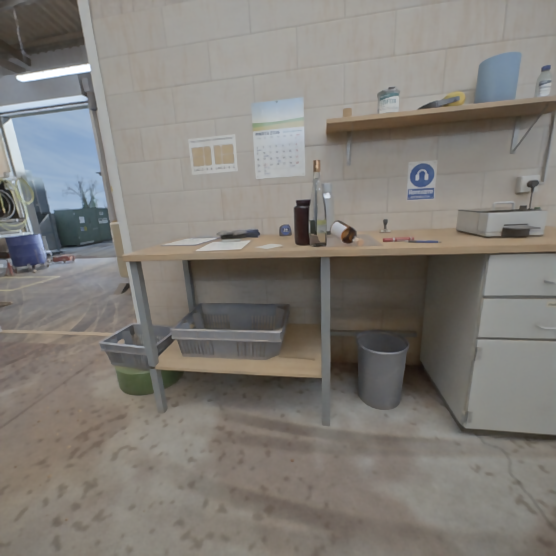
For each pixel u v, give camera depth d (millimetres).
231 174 1719
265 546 910
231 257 1202
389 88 1332
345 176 1620
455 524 943
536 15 1306
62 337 2549
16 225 5974
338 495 1055
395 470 1140
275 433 1359
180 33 1563
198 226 1839
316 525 961
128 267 1988
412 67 1435
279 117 1592
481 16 1340
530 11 1306
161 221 1871
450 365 1368
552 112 1392
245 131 1642
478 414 1219
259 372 1363
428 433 1308
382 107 1374
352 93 1507
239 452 1264
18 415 1574
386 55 1439
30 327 2820
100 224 10375
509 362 1140
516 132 1431
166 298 2016
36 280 4886
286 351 1536
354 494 1056
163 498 1079
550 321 1076
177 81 1630
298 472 1154
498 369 1154
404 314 1772
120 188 1844
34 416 1559
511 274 1055
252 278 1872
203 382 1788
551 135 1403
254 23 1495
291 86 1544
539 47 1335
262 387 1709
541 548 858
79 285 4377
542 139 1426
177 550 912
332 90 1518
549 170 1455
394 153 1549
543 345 1101
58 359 2163
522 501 1000
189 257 1233
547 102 1215
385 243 1194
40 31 5413
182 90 1639
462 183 1533
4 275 5471
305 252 1146
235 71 1569
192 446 1309
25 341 2508
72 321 2918
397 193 1599
